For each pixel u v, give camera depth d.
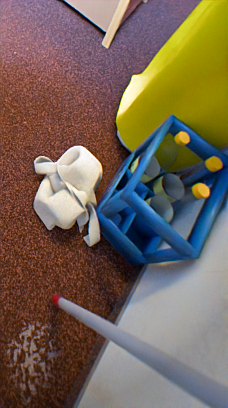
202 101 0.645
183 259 0.586
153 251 0.672
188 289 0.541
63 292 0.783
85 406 0.605
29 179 0.930
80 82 1.108
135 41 1.207
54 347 0.728
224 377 0.367
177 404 0.404
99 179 0.844
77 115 1.040
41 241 0.843
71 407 0.640
